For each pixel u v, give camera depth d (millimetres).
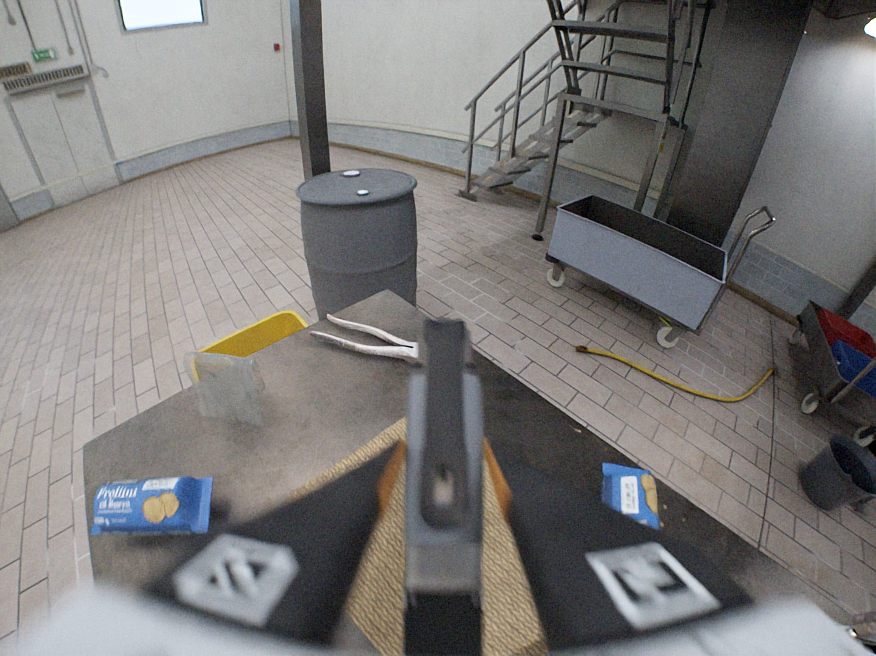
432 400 158
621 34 1323
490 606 220
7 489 703
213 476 296
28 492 725
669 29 1037
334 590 52
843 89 1027
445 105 3610
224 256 2214
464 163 3841
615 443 1153
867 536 655
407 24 3327
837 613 154
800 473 923
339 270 1165
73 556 624
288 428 356
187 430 335
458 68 3208
